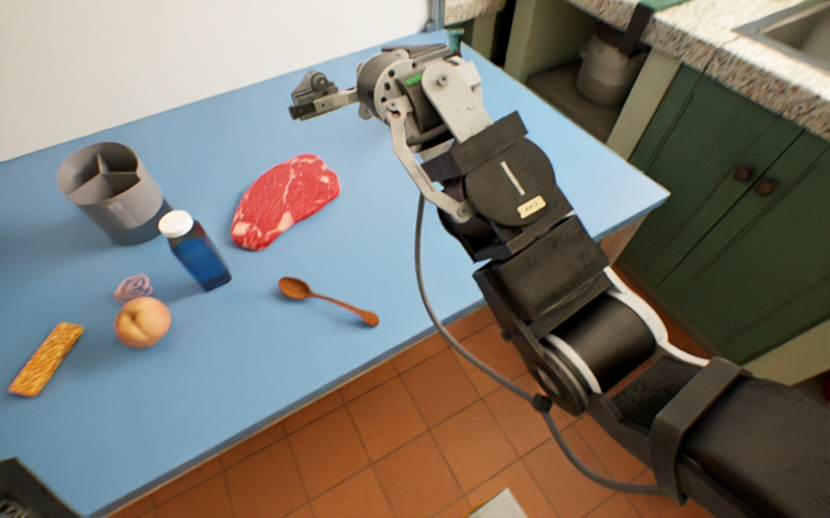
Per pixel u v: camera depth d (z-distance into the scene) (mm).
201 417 606
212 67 1058
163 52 979
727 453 185
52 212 866
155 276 760
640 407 248
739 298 1170
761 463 177
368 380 1356
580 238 273
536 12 1437
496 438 1238
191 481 1193
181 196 883
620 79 1415
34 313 720
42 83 904
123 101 1010
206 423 600
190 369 650
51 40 861
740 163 1016
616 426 251
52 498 265
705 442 194
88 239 818
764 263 1069
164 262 778
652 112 1184
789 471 172
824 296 970
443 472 1188
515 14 1508
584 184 869
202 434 591
